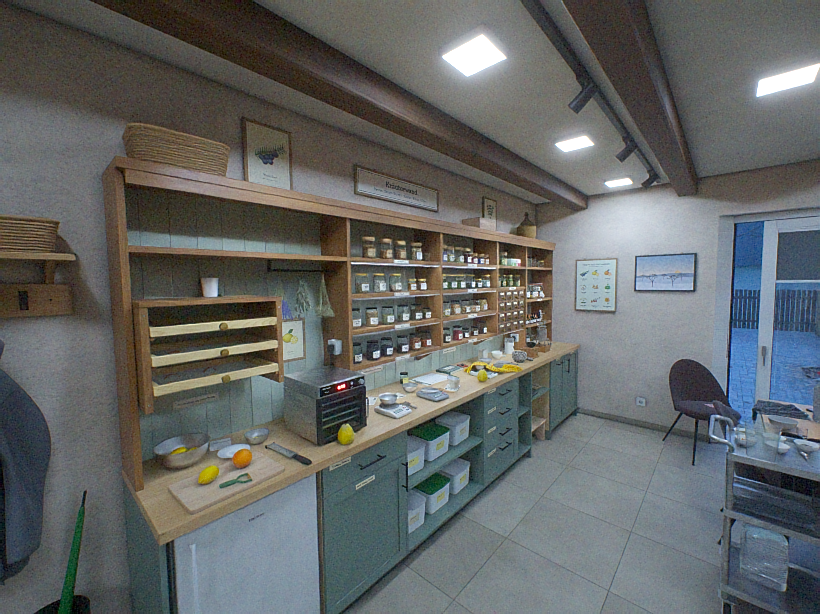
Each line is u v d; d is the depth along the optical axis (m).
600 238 4.185
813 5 1.310
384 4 1.279
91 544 1.465
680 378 3.567
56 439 1.377
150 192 1.561
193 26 1.167
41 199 1.325
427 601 1.859
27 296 1.290
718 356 3.559
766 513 1.658
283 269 1.892
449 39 1.469
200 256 1.552
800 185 3.099
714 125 2.332
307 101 1.956
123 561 1.546
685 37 1.476
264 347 1.597
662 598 1.859
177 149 1.411
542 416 3.750
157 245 1.587
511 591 1.912
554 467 3.170
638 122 1.913
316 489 1.634
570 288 4.446
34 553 1.343
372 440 1.785
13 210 1.274
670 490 2.804
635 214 3.935
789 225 3.252
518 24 1.388
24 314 1.288
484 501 2.695
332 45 1.497
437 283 2.744
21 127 1.282
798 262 3.235
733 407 4.581
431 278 2.781
